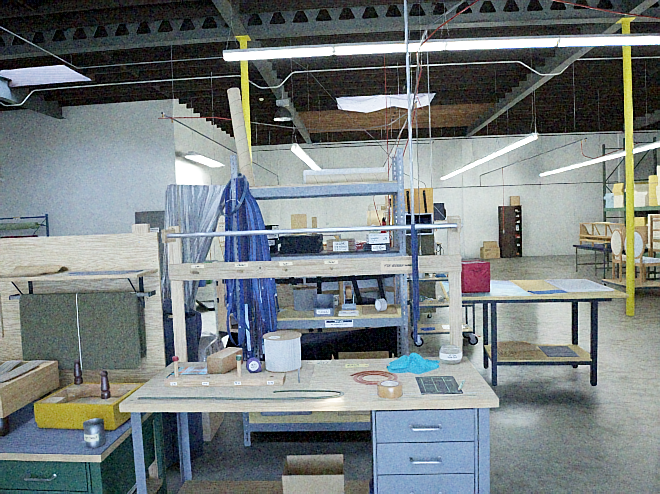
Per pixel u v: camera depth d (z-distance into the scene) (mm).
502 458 3417
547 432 3787
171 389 2348
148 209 13106
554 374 5148
